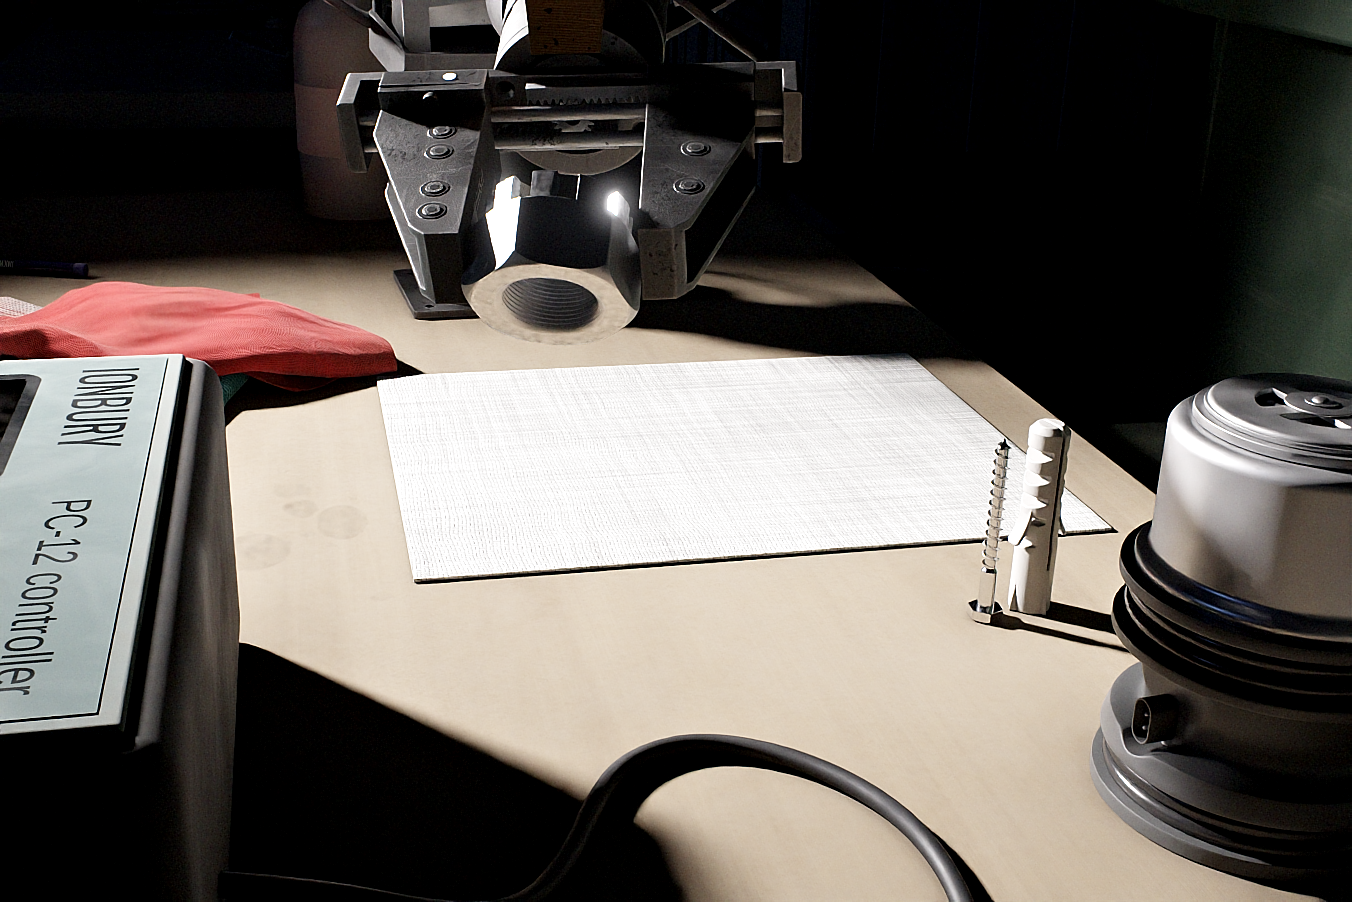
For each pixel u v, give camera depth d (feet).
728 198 1.641
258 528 2.004
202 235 3.370
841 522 2.069
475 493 2.118
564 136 1.705
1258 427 1.329
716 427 2.381
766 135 1.696
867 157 15.803
